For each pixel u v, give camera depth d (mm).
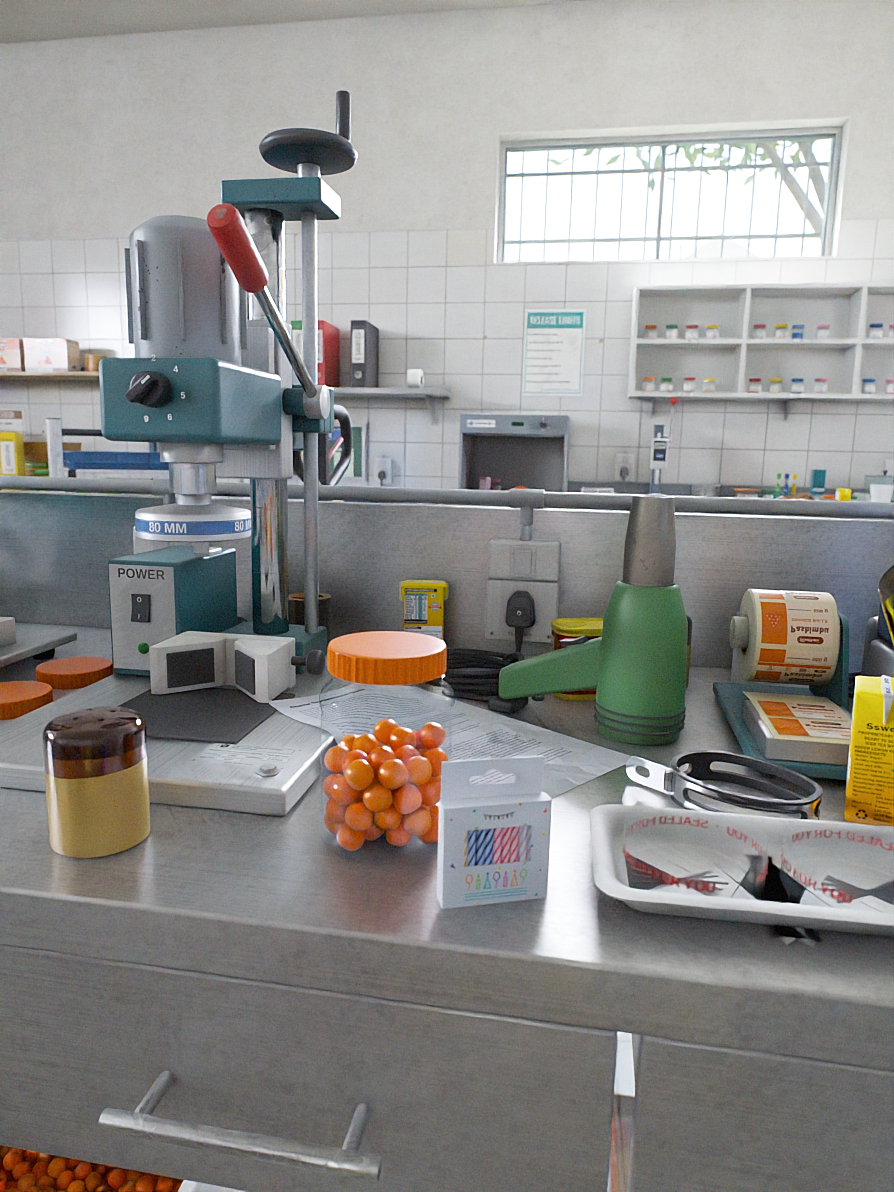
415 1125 486
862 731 608
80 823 537
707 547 1044
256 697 801
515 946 456
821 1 3622
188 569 886
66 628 1214
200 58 4145
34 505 1206
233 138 4183
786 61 3685
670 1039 449
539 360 4089
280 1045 494
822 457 3934
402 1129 488
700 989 433
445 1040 473
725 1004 432
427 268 4116
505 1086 471
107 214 4369
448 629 1124
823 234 3891
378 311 4196
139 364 678
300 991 485
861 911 459
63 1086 529
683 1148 457
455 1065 474
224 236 616
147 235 674
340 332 4249
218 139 4197
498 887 498
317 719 760
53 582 1222
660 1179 463
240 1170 515
